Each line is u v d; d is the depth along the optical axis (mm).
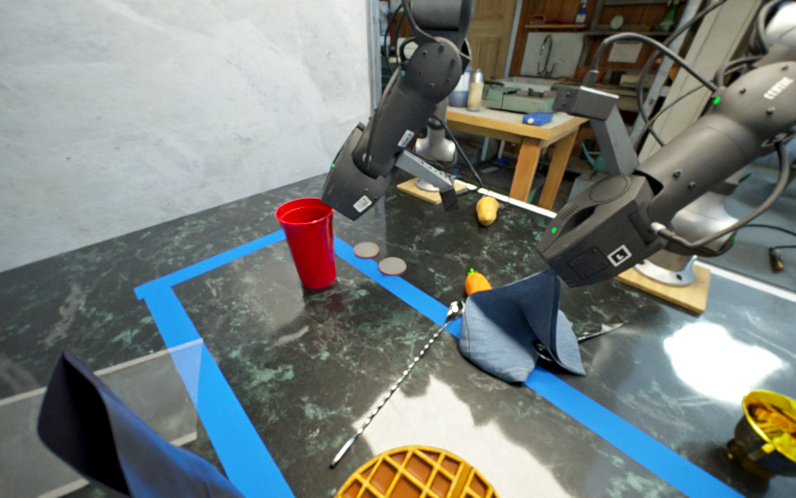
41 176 565
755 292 565
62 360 172
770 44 287
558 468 327
